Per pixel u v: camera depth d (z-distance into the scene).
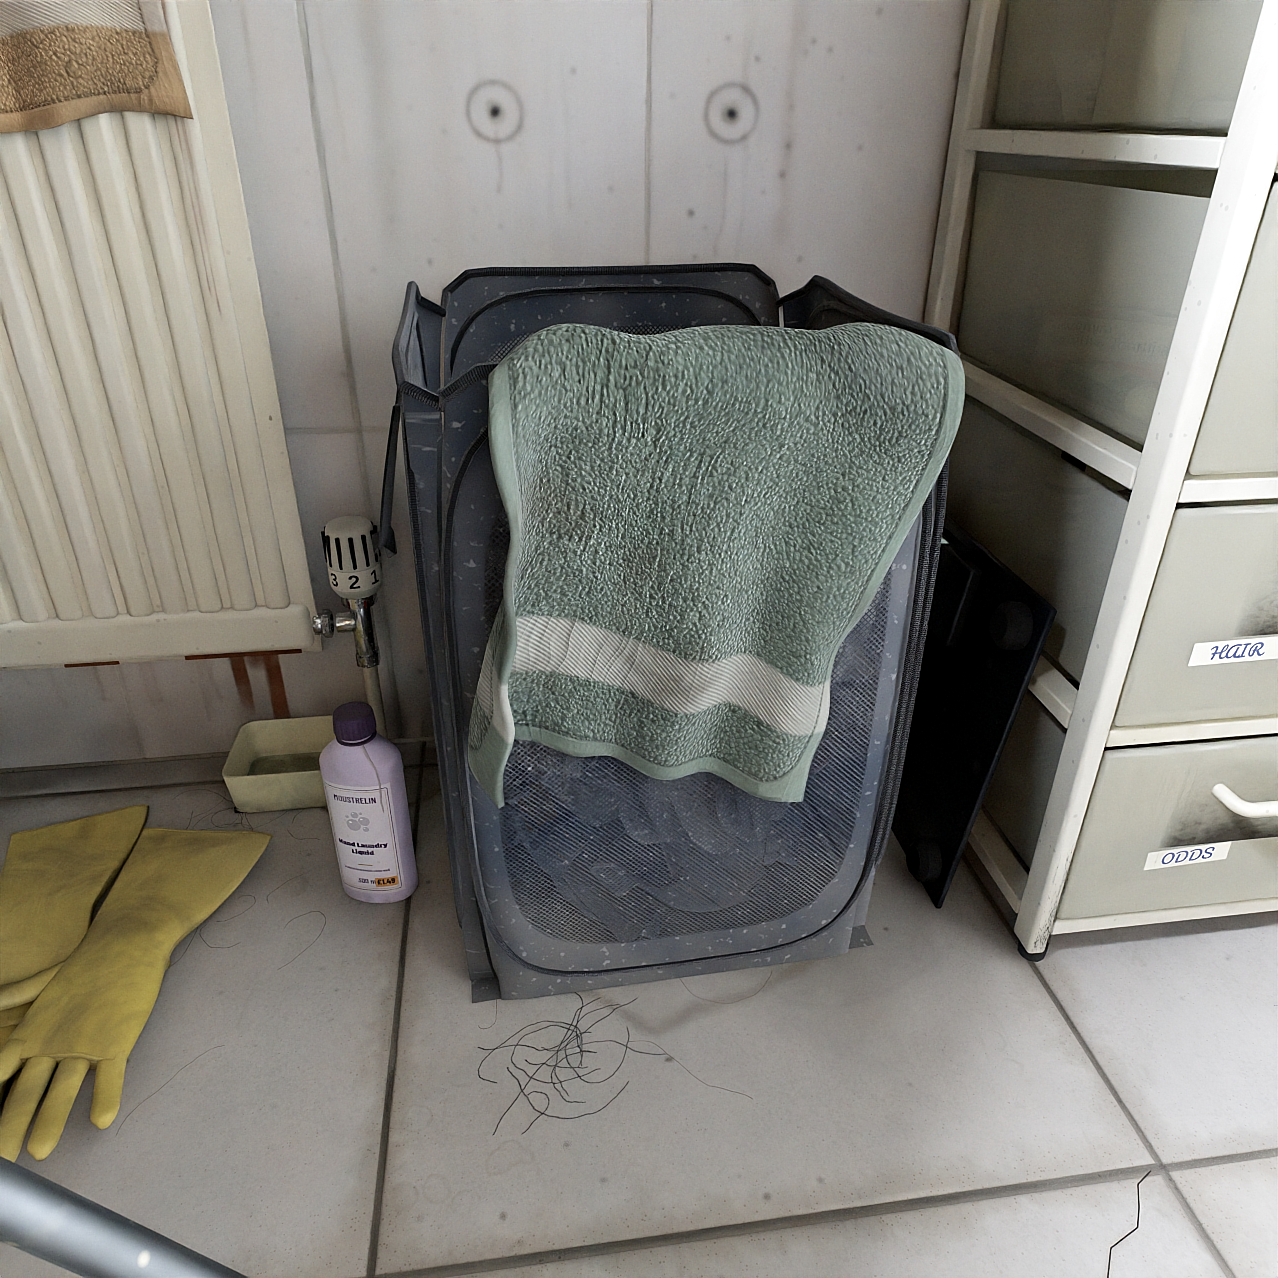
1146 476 0.599
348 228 0.811
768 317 0.870
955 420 0.539
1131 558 0.619
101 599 0.875
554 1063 0.705
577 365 0.506
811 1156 0.643
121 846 0.892
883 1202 0.618
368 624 0.924
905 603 0.638
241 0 0.726
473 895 0.715
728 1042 0.722
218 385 0.806
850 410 0.535
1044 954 0.790
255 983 0.768
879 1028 0.733
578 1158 0.641
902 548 0.616
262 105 0.760
